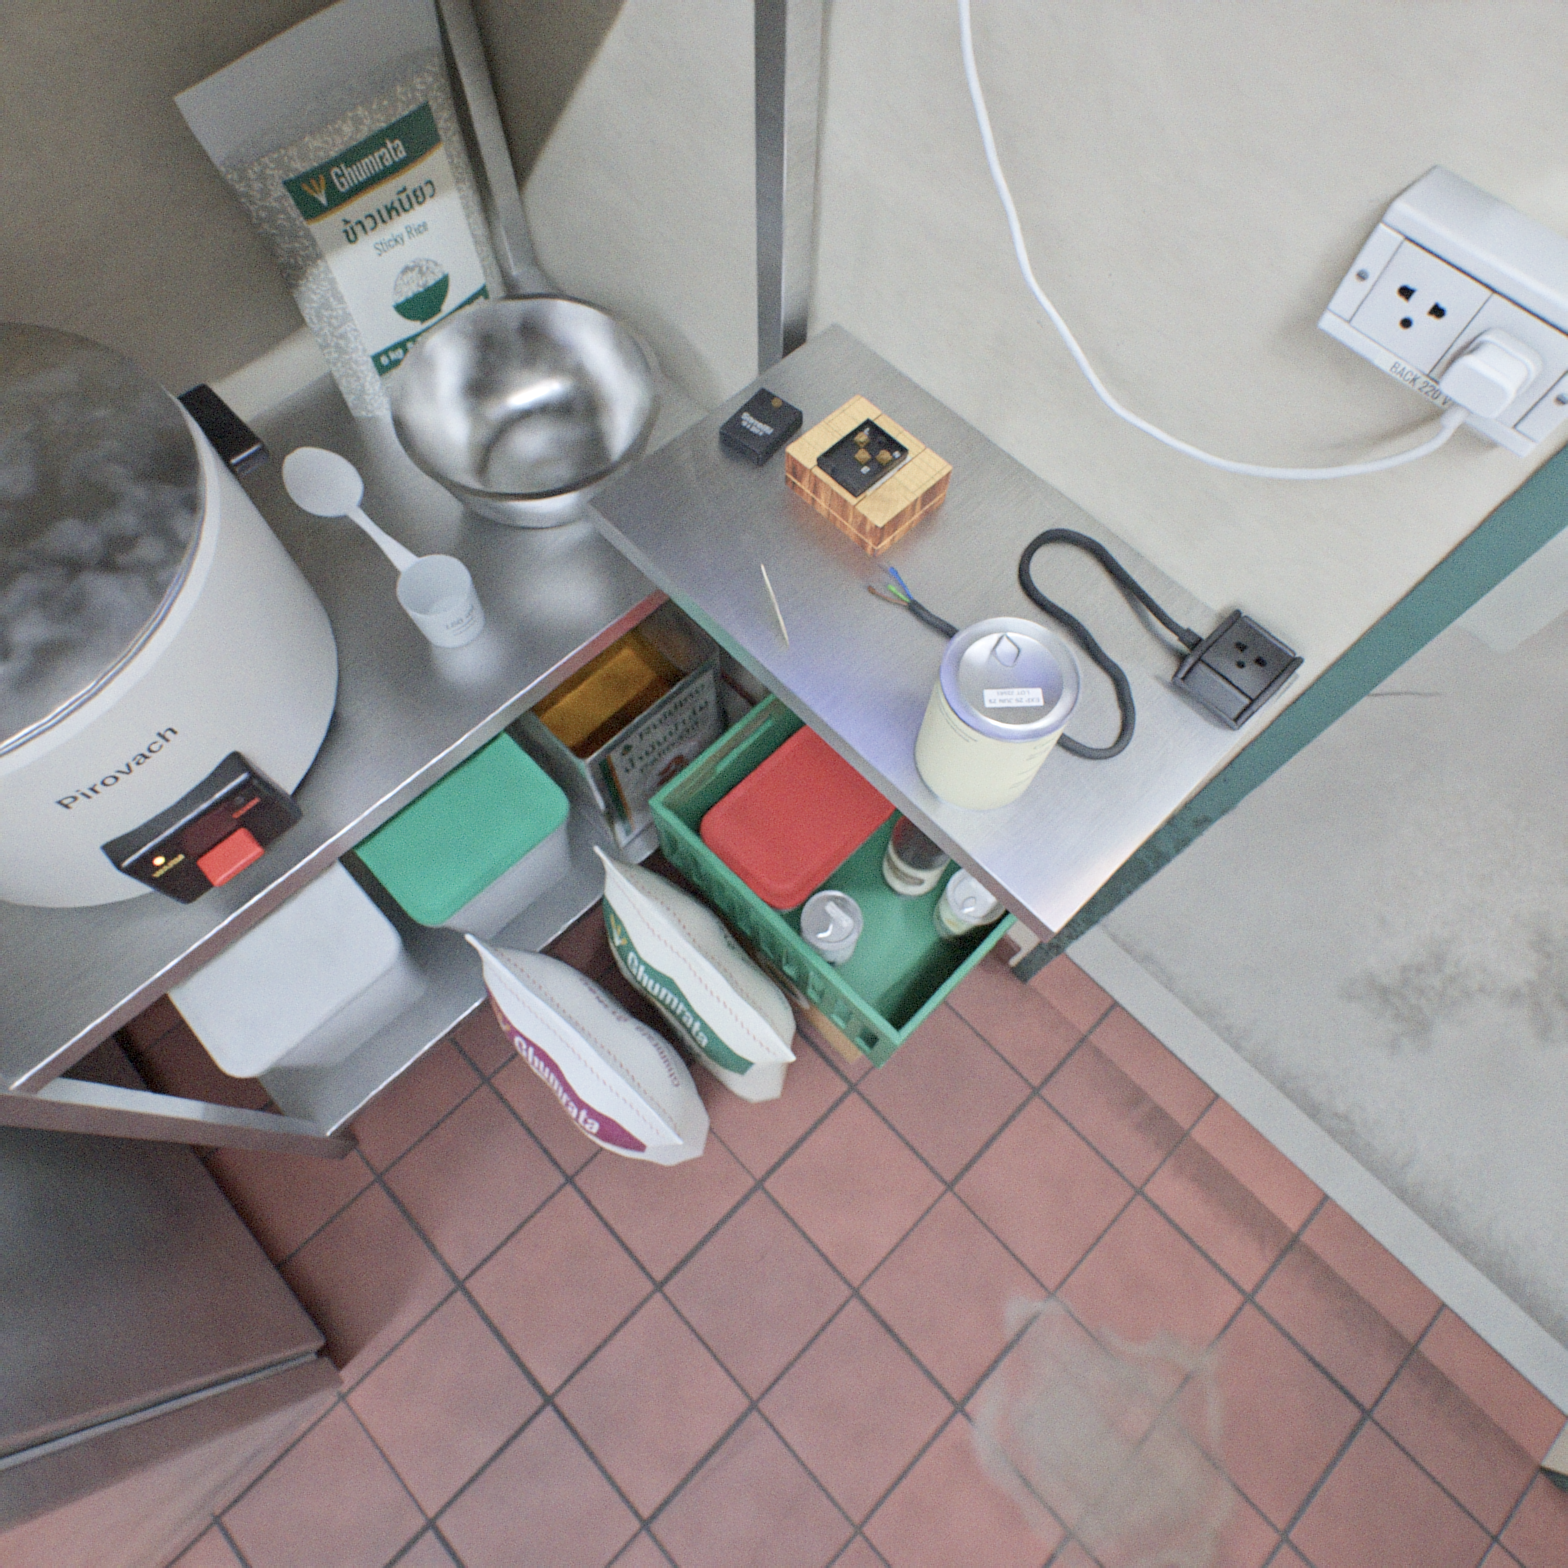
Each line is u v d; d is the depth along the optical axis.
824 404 0.815
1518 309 0.436
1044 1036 1.558
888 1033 1.065
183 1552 1.292
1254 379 0.596
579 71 0.888
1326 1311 1.416
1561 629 1.857
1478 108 0.431
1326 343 0.549
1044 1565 1.298
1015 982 1.590
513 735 1.613
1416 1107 1.525
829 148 0.726
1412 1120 1.517
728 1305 1.409
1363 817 1.707
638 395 1.025
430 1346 1.385
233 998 1.205
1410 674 1.816
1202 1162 1.490
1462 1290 1.429
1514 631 1.785
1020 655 0.593
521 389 1.065
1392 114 0.456
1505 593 1.751
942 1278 1.426
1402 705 1.791
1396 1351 1.398
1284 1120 1.515
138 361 0.966
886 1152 1.490
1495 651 1.837
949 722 0.595
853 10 0.633
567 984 1.129
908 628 0.734
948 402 0.814
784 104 0.663
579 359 1.048
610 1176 1.472
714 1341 1.392
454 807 1.304
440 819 1.297
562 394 1.071
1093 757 0.690
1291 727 0.756
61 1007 0.828
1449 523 0.565
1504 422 0.471
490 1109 1.506
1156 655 0.728
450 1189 1.463
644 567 0.772
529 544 1.011
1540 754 1.757
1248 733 0.809
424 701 0.941
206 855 0.788
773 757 1.299
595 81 0.880
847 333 0.845
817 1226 1.450
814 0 0.619
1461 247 0.437
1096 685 0.718
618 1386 1.369
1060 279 0.652
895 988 1.276
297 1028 1.191
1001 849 0.669
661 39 0.782
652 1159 1.235
